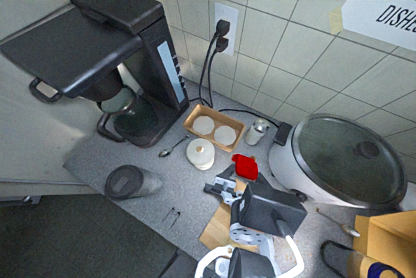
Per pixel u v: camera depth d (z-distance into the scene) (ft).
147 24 0.853
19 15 0.955
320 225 1.411
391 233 1.393
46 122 1.348
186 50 1.627
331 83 1.138
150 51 0.968
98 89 0.912
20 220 3.862
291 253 1.315
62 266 3.513
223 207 1.435
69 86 0.691
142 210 1.416
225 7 1.036
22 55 0.751
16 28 0.968
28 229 3.788
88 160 1.595
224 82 1.765
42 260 3.546
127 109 1.212
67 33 0.830
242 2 0.979
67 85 0.687
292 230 0.474
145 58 1.056
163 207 1.432
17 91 1.102
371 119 1.225
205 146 1.281
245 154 1.676
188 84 2.067
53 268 3.493
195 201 1.463
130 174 1.021
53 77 0.699
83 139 1.743
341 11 0.785
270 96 1.581
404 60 0.826
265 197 0.460
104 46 0.796
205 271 2.331
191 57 1.682
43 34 0.821
